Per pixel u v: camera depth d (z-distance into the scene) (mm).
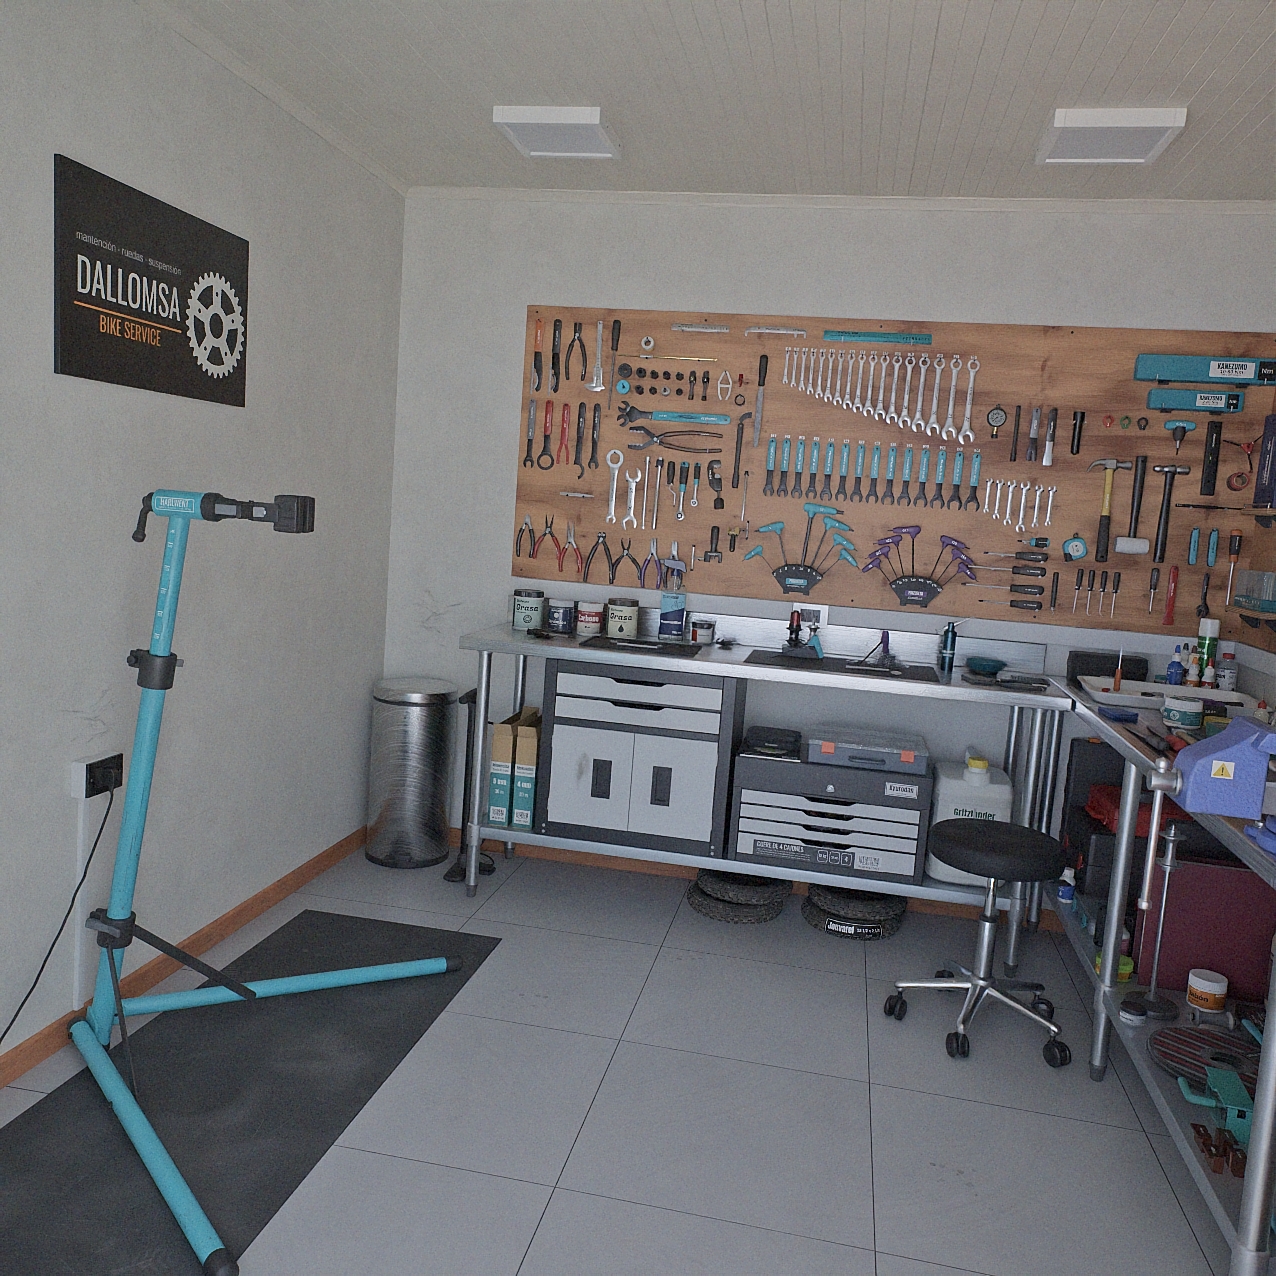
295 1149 2214
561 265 3848
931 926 3691
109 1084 2276
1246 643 3493
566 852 4050
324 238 3390
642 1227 2062
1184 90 2605
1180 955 2723
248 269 2969
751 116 2956
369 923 3351
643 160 3401
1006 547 3641
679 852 3486
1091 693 3182
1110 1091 2702
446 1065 2578
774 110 2900
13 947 2375
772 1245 2041
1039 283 3559
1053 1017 3080
